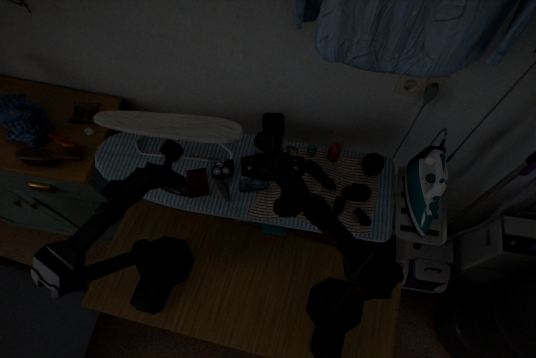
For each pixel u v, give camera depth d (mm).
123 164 998
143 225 1106
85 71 1091
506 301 1226
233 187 987
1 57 1102
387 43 736
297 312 1027
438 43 724
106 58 1024
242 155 1031
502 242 1358
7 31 998
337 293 971
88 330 1531
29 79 1177
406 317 1762
